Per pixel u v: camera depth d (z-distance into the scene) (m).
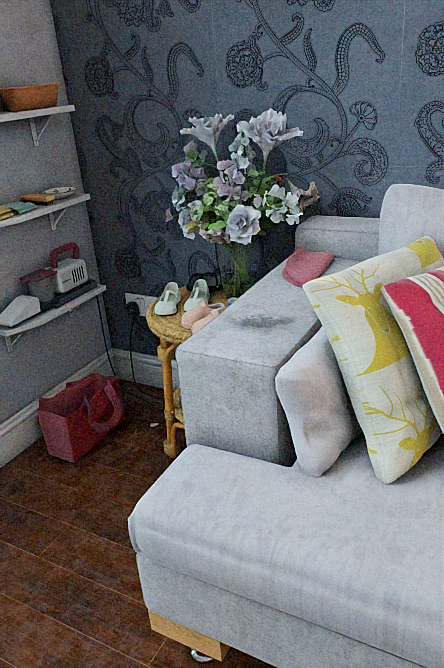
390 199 1.307
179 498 1.006
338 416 1.033
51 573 1.475
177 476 1.055
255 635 1.014
